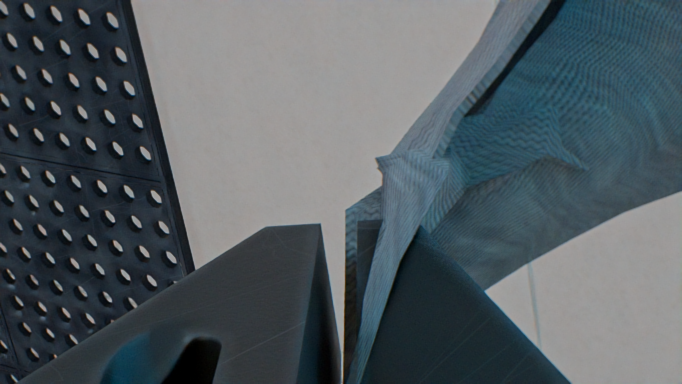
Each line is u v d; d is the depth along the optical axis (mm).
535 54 154
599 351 1625
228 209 1818
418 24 1547
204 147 1790
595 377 1644
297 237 130
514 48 141
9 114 1924
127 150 1841
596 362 1634
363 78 1617
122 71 1783
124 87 1811
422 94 1586
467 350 122
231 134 1757
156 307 122
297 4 1616
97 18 1765
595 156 152
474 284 126
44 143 1919
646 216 1512
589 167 152
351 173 1689
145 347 117
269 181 1761
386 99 1614
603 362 1629
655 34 160
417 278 127
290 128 1705
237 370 112
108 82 1803
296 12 1622
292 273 124
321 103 1664
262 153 1746
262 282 123
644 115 156
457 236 144
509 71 161
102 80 1809
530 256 157
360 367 122
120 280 1974
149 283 1956
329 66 1633
